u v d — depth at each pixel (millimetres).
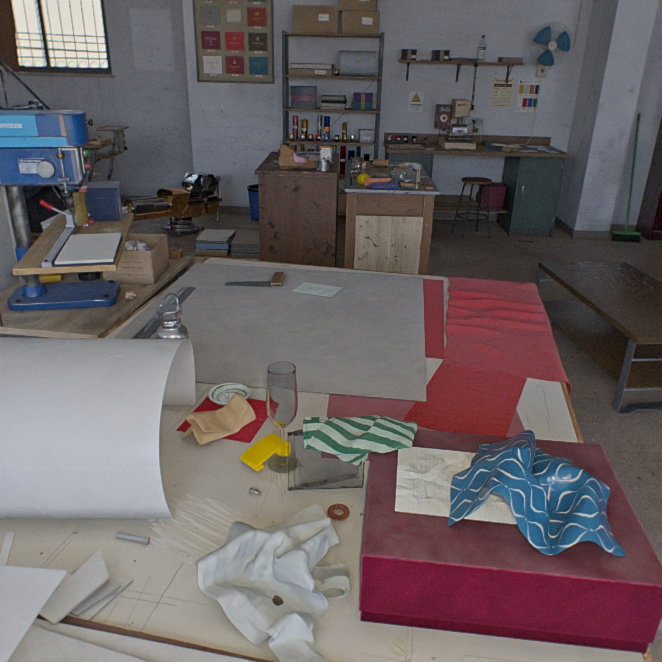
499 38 6155
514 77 6299
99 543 994
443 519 878
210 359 1604
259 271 2279
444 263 5408
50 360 1074
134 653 798
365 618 862
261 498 1104
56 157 1890
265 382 1495
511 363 1625
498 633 844
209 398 1382
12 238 2503
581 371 3547
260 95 6455
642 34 5522
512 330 1826
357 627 857
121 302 2103
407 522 871
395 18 6113
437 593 823
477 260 5513
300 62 6310
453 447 1044
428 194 3805
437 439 1065
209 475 1162
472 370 1579
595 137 5900
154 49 6673
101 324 1927
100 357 1089
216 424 1280
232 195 6903
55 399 991
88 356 1092
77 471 963
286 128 6562
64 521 1039
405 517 880
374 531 853
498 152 5940
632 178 6108
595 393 3311
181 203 6002
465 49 6207
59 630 828
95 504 1000
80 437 962
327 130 3849
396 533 850
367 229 3924
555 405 1430
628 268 3930
